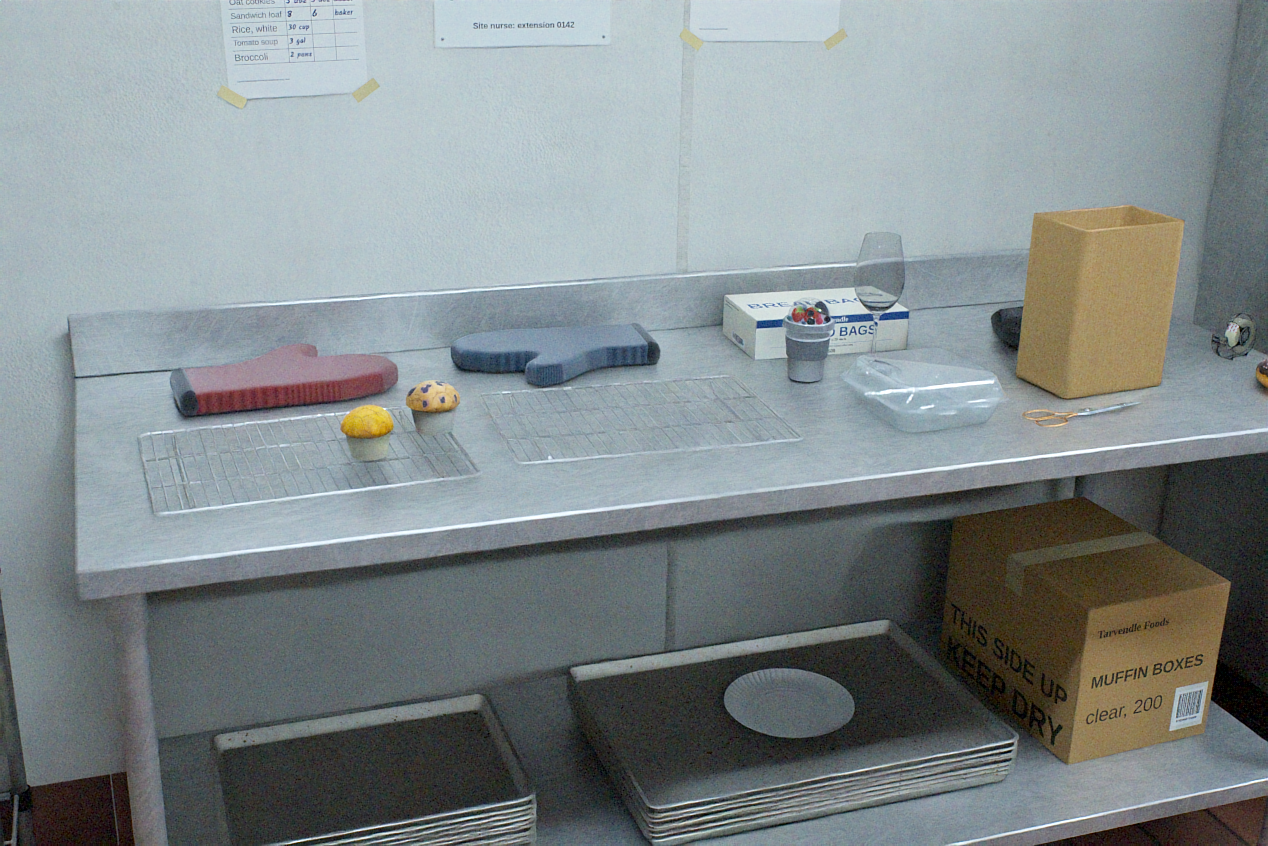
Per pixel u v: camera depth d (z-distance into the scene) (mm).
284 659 2699
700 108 2611
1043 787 2524
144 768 1872
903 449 2149
